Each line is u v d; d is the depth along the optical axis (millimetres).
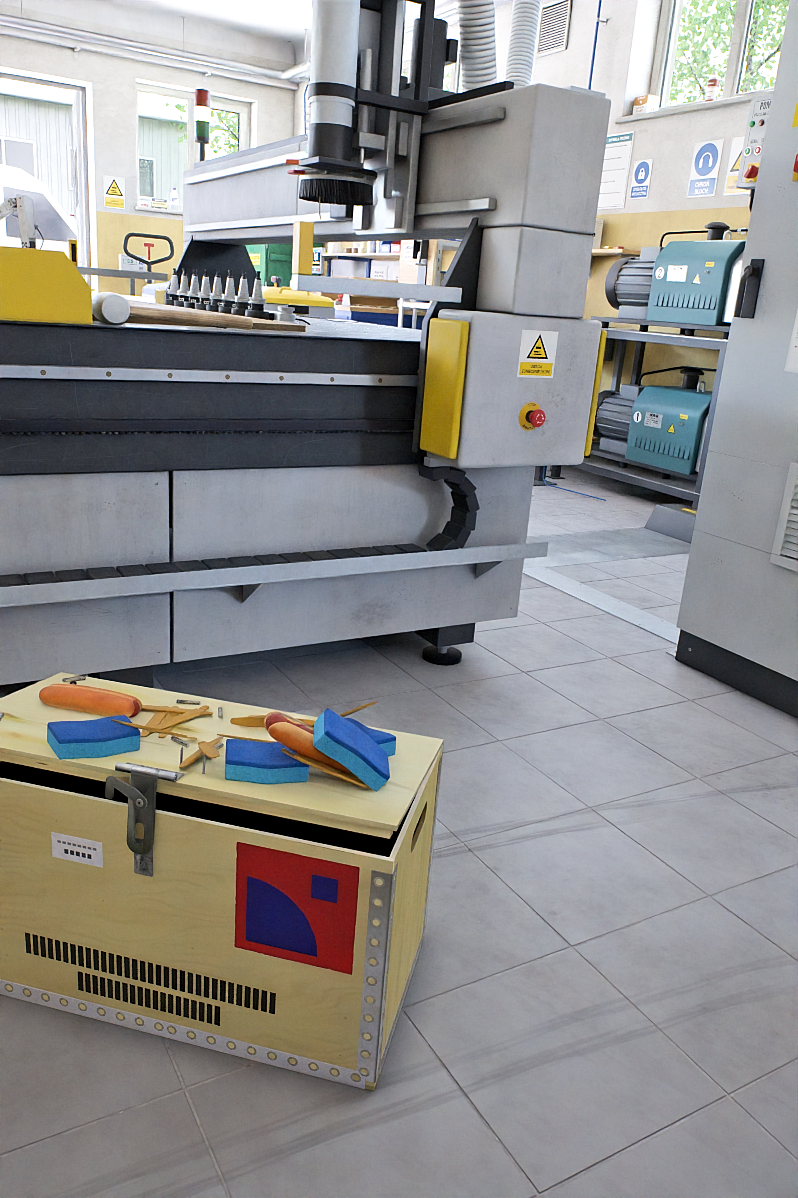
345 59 1955
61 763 1101
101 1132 1048
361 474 2140
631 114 5462
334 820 1045
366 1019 1098
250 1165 1022
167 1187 990
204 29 8572
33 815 1131
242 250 3717
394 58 2053
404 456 2166
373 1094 1125
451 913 1469
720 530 2422
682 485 4608
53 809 1121
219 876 1089
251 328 1936
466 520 2197
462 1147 1063
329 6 1918
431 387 2011
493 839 1681
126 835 1105
